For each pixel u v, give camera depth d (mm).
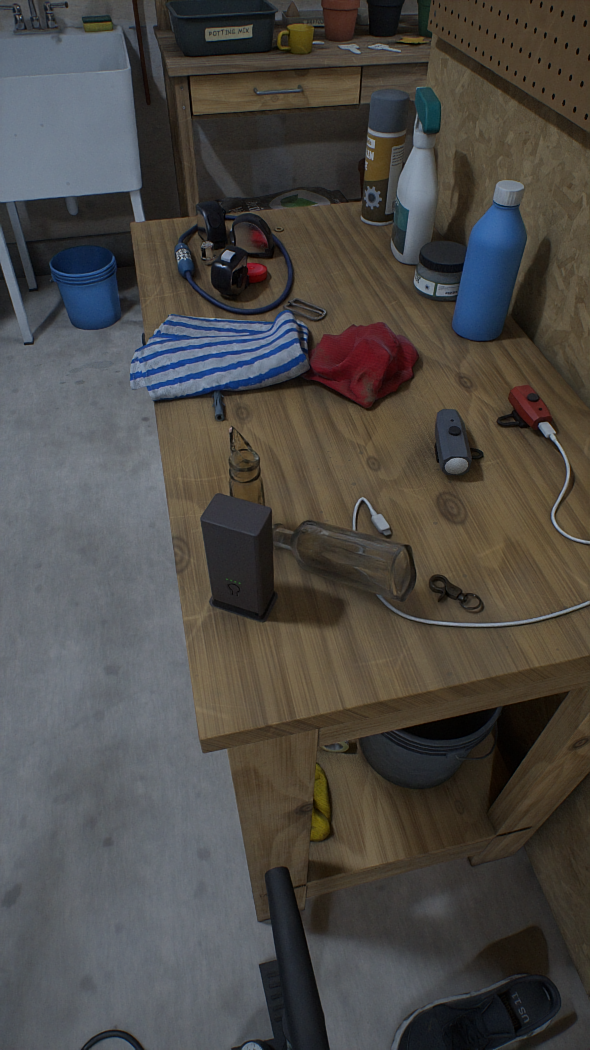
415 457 762
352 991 1118
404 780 1129
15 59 2162
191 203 2196
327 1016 1095
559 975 1134
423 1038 1032
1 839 1280
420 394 843
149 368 841
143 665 1541
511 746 1243
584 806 1014
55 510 1875
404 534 682
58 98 1875
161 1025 1085
